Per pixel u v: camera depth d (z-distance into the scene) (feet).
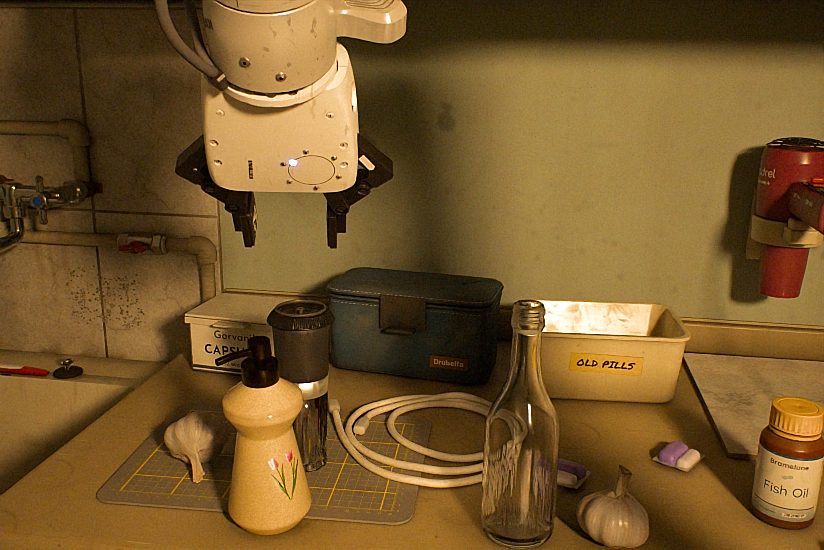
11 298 4.362
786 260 3.294
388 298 3.332
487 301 3.268
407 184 3.853
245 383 2.194
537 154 3.711
